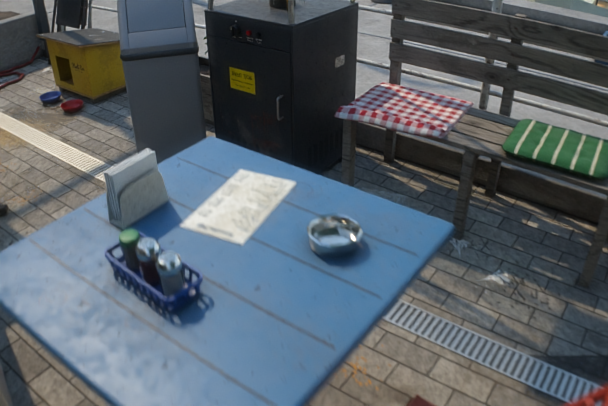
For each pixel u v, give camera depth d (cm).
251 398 76.4
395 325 188.2
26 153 293.6
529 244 226.2
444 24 248.6
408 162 284.6
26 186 263.8
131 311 90.6
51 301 92.0
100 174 273.2
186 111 261.5
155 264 89.4
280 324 88.9
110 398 75.6
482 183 265.5
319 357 83.0
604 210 184.9
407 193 259.6
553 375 167.6
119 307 91.4
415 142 278.1
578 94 209.3
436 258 219.0
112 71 352.0
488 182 254.1
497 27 217.0
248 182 125.7
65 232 109.2
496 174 249.8
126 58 239.6
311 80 238.3
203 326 88.2
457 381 167.3
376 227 111.5
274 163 133.4
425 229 111.0
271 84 235.7
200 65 334.8
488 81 230.1
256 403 75.7
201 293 94.8
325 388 165.7
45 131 317.0
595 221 238.2
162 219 113.5
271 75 233.3
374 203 118.9
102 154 291.7
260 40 228.0
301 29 220.5
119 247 105.3
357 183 266.9
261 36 226.8
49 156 290.3
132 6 241.8
